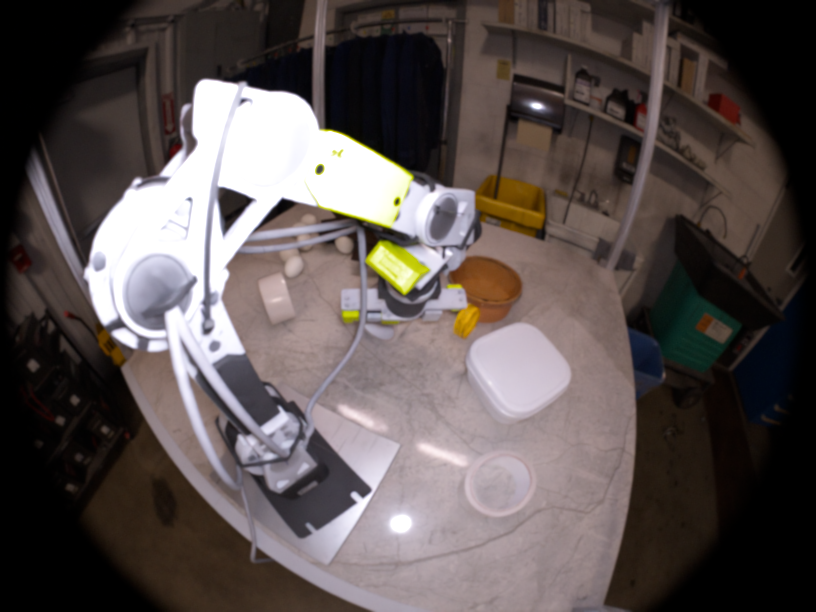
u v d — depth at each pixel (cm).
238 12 85.8
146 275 6.8
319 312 54.0
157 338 8.9
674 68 45.4
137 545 35.5
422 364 46.0
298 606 46.2
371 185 15.3
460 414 39.1
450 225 22.8
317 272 63.5
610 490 25.6
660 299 126.6
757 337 85.0
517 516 26.0
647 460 92.0
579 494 26.7
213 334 11.8
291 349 46.8
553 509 25.8
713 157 67.5
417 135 111.6
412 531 25.4
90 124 50.6
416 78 90.7
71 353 69.6
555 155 140.5
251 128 7.8
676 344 103.0
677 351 104.2
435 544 23.8
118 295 5.9
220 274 11.0
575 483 28.3
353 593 17.3
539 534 23.1
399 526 25.9
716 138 58.2
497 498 28.6
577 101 97.9
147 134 101.5
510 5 70.7
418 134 111.9
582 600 11.7
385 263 23.6
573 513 24.5
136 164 107.7
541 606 13.1
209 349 11.9
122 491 54.5
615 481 26.6
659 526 54.4
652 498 71.1
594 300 59.7
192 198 7.8
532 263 70.0
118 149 84.6
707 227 96.7
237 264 65.5
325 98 118.5
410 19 78.8
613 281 66.6
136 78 64.8
